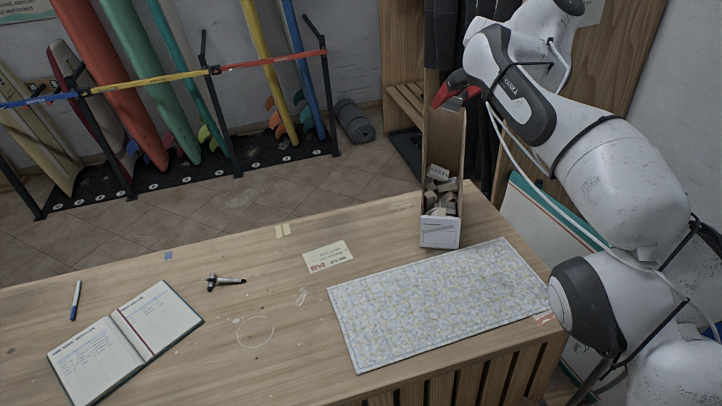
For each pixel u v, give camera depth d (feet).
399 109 11.249
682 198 1.438
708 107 4.932
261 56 9.332
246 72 11.430
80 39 8.254
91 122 8.871
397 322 3.258
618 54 5.383
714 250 1.484
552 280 1.693
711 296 1.457
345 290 3.551
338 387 2.895
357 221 4.269
